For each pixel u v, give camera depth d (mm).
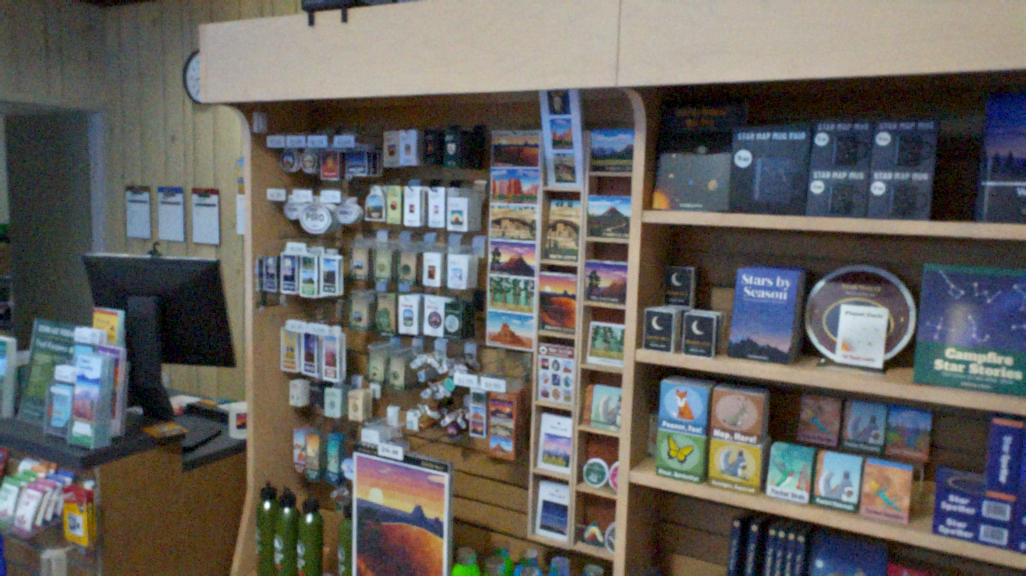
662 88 1733
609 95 1952
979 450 1625
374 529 2088
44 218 5166
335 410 2343
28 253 5303
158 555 2150
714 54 1436
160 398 2248
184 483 2203
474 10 1672
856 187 1477
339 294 2280
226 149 4410
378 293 2240
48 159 5081
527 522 2175
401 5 1762
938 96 1603
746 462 1631
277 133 2254
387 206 2246
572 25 1566
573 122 1872
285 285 2359
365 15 1813
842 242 1715
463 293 2210
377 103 2304
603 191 1935
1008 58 1221
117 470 2019
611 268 1879
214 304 2241
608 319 1960
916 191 1429
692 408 1690
